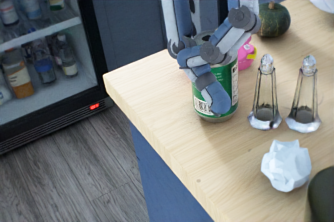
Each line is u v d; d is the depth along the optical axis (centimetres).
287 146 56.2
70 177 188.3
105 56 204.9
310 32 82.8
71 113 206.9
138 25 206.3
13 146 200.1
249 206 54.9
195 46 36.2
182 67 36.6
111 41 202.5
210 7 134.5
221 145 63.3
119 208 173.3
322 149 60.7
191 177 59.6
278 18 79.6
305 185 56.4
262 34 81.5
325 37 81.0
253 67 76.5
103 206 174.8
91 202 177.0
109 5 193.9
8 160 200.1
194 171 60.1
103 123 212.3
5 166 197.5
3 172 194.8
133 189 179.7
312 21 85.6
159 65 79.9
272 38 82.6
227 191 57.0
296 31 83.6
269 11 80.2
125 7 198.3
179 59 36.4
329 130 63.2
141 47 213.3
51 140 207.2
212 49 35.2
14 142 199.4
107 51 204.1
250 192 56.5
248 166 59.8
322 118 65.2
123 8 198.0
